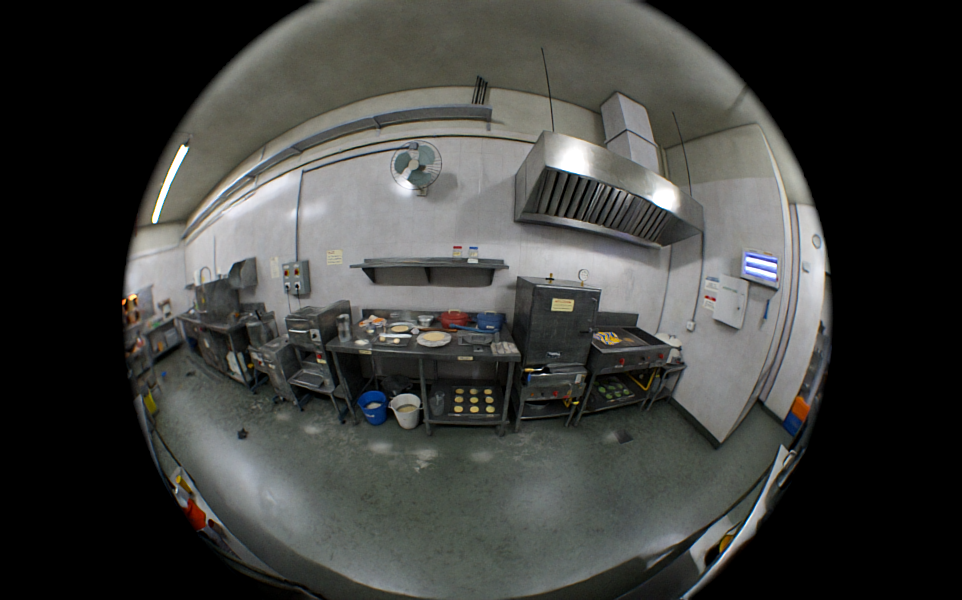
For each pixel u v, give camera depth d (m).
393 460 1.254
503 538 0.718
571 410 1.617
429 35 0.470
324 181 1.465
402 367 2.104
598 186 1.220
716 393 1.018
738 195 0.560
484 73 1.017
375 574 0.359
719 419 0.874
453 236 1.742
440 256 1.789
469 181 1.595
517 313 1.762
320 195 1.509
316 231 1.624
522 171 1.346
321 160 1.376
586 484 1.038
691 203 0.909
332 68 0.519
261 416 1.161
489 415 1.583
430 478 1.151
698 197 1.142
